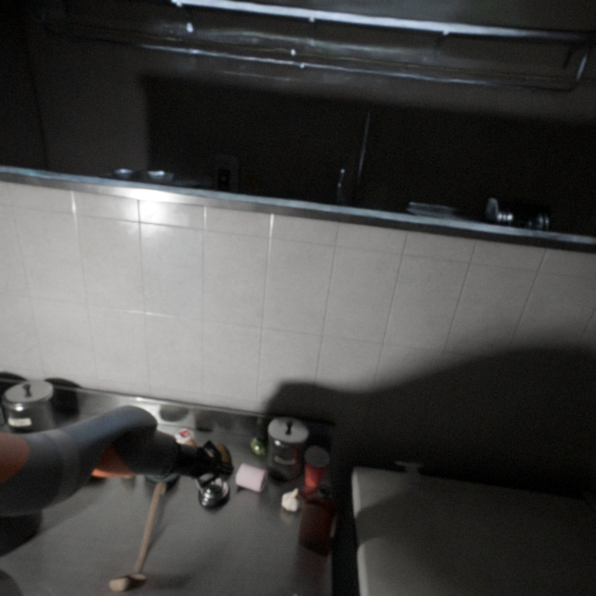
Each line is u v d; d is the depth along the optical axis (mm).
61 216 1106
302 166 3677
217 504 1061
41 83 3570
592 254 1031
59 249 1148
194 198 1044
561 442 1282
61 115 3665
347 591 1102
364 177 3673
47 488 621
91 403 1341
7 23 3269
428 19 3148
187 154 3715
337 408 1300
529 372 1188
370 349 1200
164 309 1201
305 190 3765
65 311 1233
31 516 925
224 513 1050
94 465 711
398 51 3248
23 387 1185
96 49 3423
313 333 1193
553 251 1036
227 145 3654
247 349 1235
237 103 3502
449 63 3254
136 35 3322
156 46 3347
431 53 3236
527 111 3350
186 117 3583
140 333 1243
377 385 1251
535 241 1018
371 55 3274
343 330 1181
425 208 3674
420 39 3204
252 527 1020
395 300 1129
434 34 3103
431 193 3682
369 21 3008
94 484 1092
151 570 894
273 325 1193
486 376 1206
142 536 966
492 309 1116
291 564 940
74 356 1301
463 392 1236
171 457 884
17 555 900
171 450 884
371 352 1204
